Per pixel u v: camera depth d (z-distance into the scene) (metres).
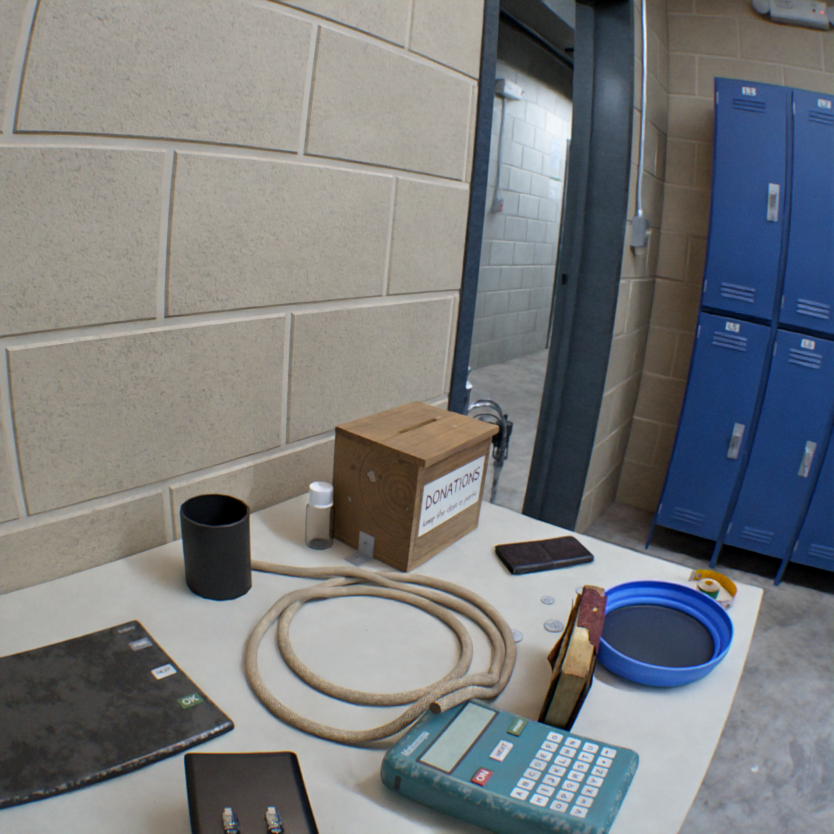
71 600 0.545
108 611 0.545
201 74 0.620
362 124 0.849
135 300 0.624
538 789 0.326
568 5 2.896
